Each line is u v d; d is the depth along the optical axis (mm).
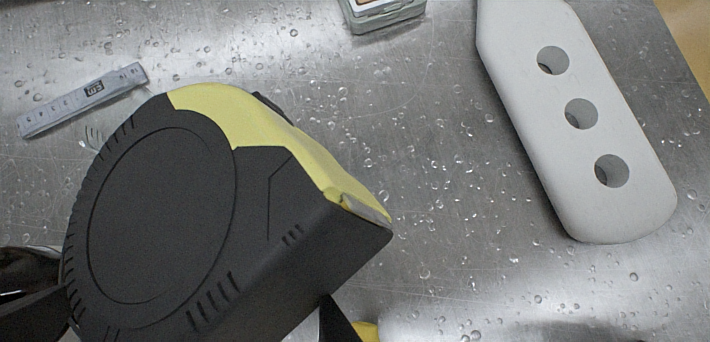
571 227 278
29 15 341
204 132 104
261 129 97
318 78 326
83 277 107
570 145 284
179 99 114
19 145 313
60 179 306
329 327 97
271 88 324
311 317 281
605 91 294
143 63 330
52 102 315
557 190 281
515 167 307
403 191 303
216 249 90
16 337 100
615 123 288
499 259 290
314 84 324
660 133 313
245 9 342
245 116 101
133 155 115
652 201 274
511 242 293
